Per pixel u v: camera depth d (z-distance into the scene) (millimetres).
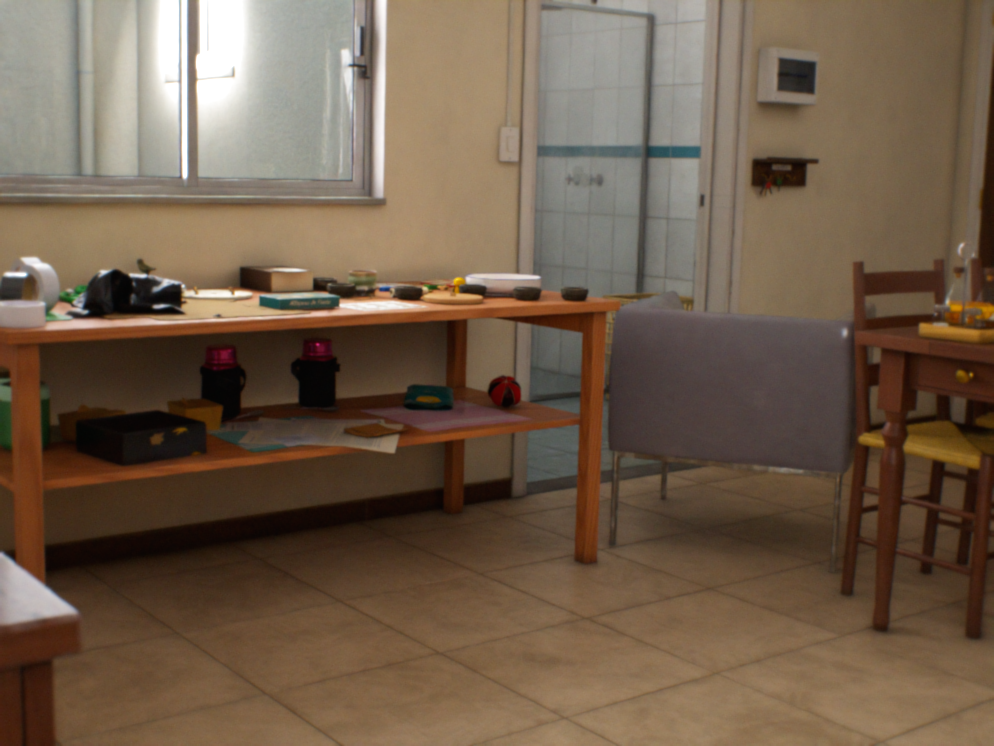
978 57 5789
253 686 2877
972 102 5828
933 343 3069
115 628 3211
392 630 3253
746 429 3834
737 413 3837
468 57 4264
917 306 5885
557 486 4797
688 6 6524
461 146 4293
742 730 2713
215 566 3738
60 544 3656
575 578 3710
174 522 3861
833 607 3512
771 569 3842
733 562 3903
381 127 4120
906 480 5036
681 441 3910
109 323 2918
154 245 3712
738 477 5019
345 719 2718
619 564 3855
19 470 2818
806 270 5399
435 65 4193
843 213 5493
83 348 3628
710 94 5103
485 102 4328
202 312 3155
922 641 3266
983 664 3117
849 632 3320
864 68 5452
